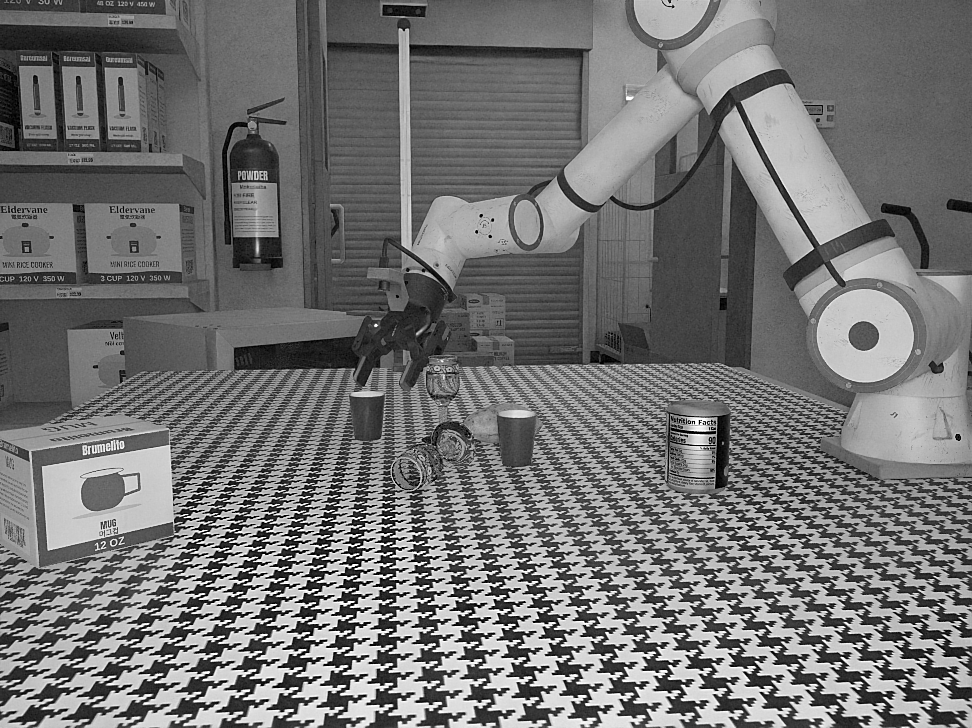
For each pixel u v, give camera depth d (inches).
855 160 124.38
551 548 32.01
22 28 95.69
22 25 94.33
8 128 98.87
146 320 86.24
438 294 51.66
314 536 33.34
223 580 29.08
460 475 41.82
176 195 111.65
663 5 40.66
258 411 57.24
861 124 123.81
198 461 44.51
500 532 33.75
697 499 37.94
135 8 95.20
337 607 26.95
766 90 39.29
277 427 52.42
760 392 63.90
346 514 35.97
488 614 26.43
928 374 41.13
